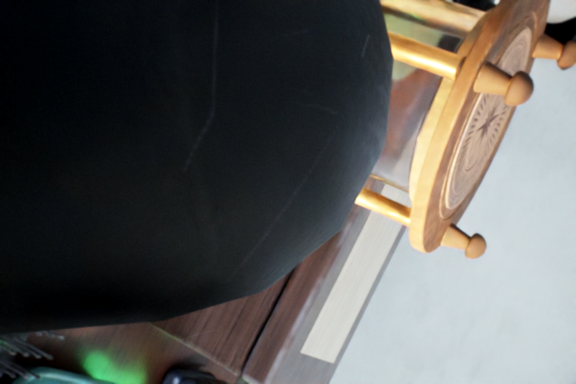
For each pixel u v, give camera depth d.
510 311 0.554
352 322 0.472
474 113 0.161
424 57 0.153
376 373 0.576
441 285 0.573
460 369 0.557
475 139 0.175
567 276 0.547
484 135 0.185
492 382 0.549
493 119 0.186
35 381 0.328
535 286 0.552
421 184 0.156
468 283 0.567
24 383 0.301
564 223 0.554
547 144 0.569
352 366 0.583
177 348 0.463
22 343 0.291
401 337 0.575
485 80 0.148
